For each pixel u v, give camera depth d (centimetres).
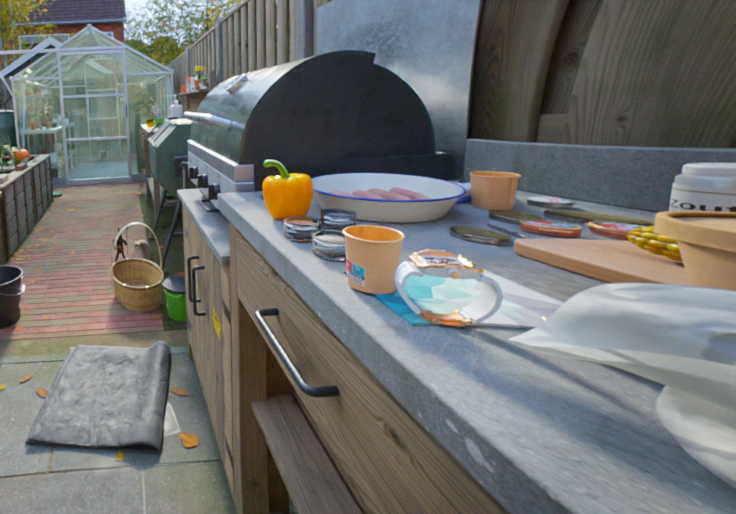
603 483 27.8
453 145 105.6
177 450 138.5
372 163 102.7
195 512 118.4
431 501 38.3
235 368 103.3
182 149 277.4
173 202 384.8
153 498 122.5
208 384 142.0
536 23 95.3
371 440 44.6
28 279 285.8
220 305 116.3
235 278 98.6
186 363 185.3
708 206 65.8
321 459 84.5
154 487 125.8
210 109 146.3
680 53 81.5
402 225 70.0
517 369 34.8
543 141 95.6
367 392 44.4
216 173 121.7
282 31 230.7
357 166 102.7
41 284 276.9
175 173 268.9
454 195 75.7
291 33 218.9
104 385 170.9
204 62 444.7
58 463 135.8
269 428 92.4
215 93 156.4
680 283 48.1
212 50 404.2
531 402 31.9
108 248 338.8
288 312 65.9
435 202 68.4
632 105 84.4
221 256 104.0
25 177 393.5
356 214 73.6
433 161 103.0
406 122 103.2
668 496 28.3
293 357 64.6
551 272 51.9
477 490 34.0
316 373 56.6
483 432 29.0
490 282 38.3
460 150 103.5
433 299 44.1
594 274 50.9
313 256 58.6
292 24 217.0
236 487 109.1
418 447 38.1
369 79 101.5
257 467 103.4
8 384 176.8
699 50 80.5
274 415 96.1
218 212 138.6
